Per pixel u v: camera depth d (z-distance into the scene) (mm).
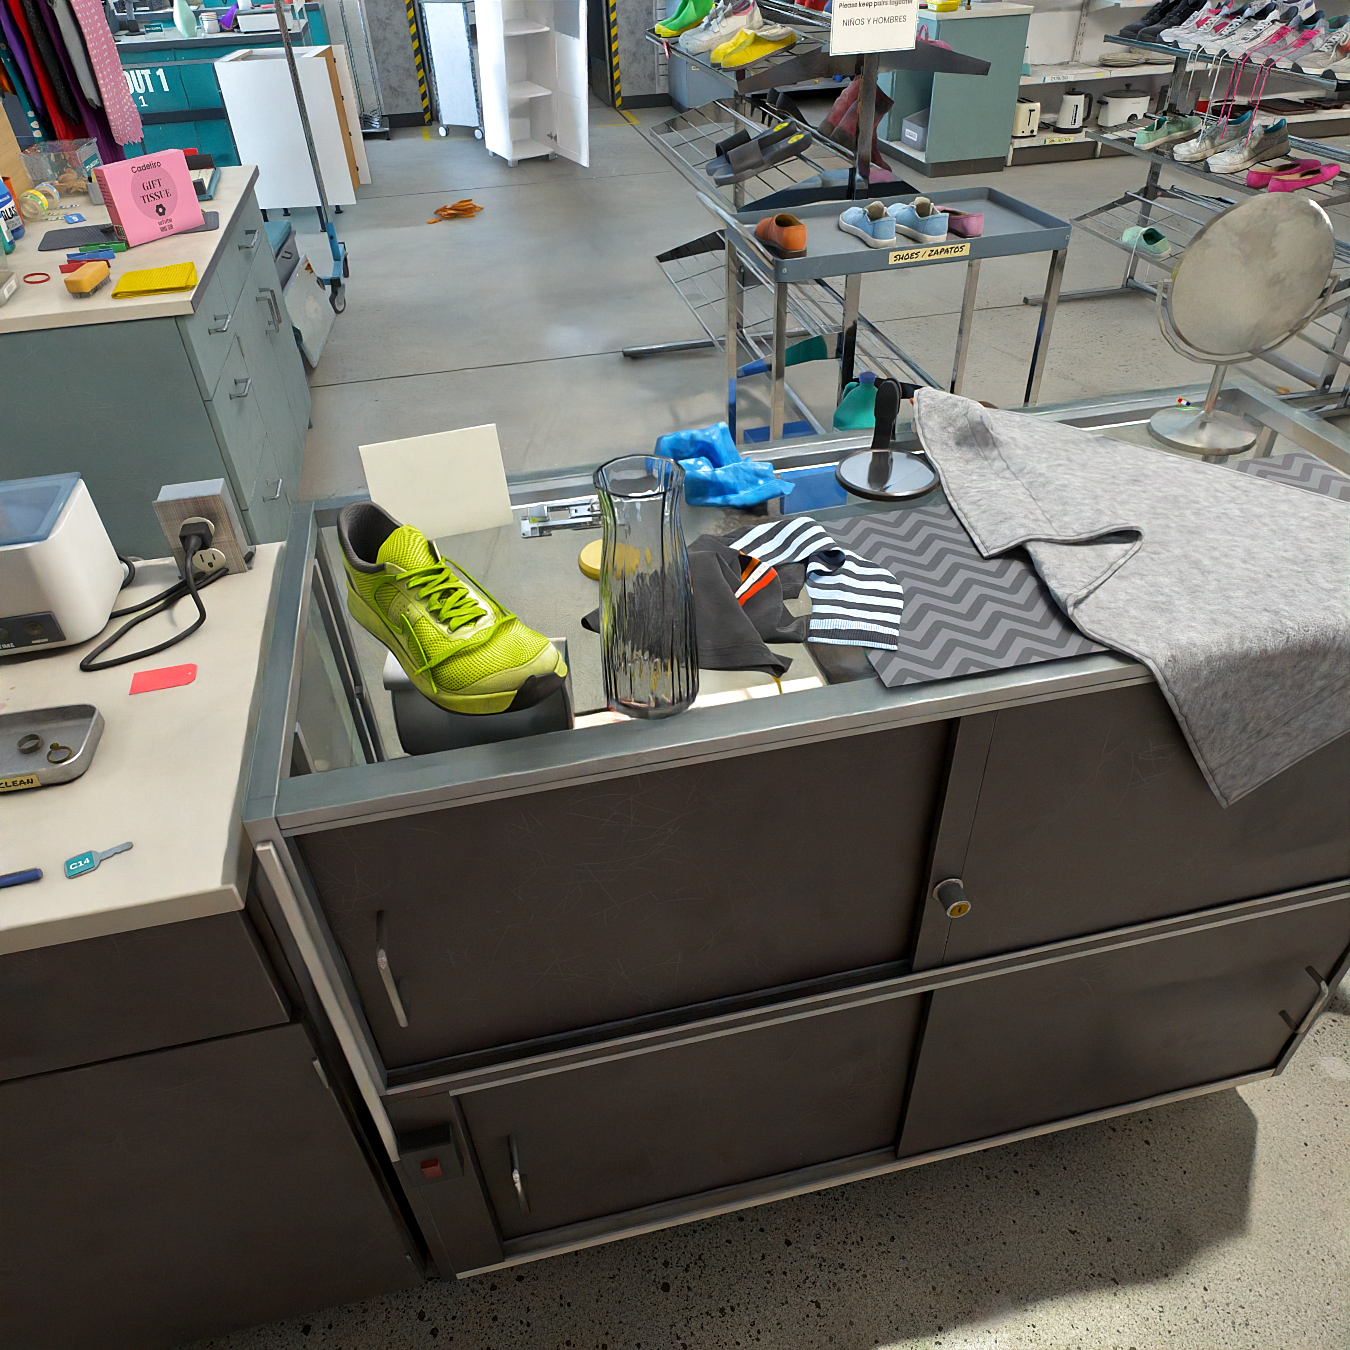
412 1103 1030
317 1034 960
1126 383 3667
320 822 774
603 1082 1131
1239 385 1309
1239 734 932
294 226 5812
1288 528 1007
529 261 5111
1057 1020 1233
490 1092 1094
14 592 973
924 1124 1327
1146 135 3642
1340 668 907
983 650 875
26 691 978
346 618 1254
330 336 4351
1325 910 1211
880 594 943
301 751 884
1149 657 857
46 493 1049
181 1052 905
